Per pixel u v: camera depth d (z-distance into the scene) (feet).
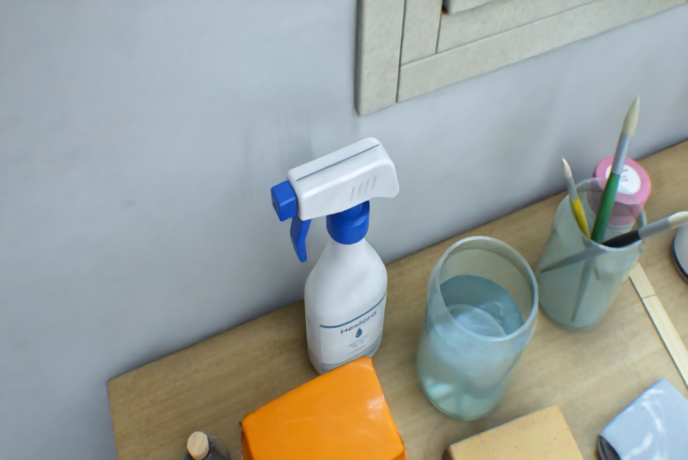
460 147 1.931
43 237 1.488
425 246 2.244
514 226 2.192
